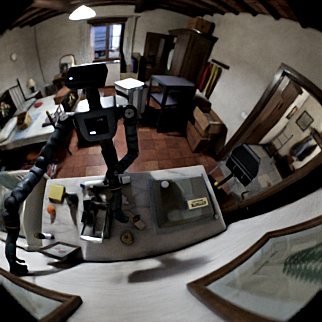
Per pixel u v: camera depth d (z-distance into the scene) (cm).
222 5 64.2
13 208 14.8
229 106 178.3
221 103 195.8
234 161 137.4
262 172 247.1
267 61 82.8
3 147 89.5
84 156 179.7
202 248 45.8
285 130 252.6
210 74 203.6
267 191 50.7
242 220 73.5
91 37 173.7
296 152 213.9
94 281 20.2
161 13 162.0
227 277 14.6
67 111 153.7
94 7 96.7
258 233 31.8
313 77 34.5
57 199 54.0
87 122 51.2
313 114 140.5
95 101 46.9
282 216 31.6
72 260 39.0
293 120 215.7
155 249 54.0
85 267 32.0
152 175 81.0
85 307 7.1
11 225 11.9
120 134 223.5
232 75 151.6
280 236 17.8
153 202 70.3
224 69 163.6
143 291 16.8
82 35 155.6
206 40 153.3
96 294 13.1
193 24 135.8
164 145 228.2
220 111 203.0
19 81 106.1
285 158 243.3
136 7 111.9
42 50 127.0
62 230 46.0
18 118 101.7
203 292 11.2
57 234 43.4
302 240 9.5
